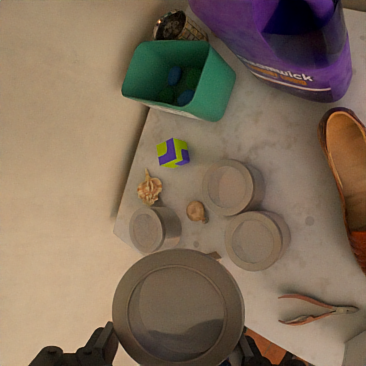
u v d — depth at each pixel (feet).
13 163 1.316
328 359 0.988
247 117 1.356
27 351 1.745
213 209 1.233
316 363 1.018
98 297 2.262
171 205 1.608
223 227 1.394
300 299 1.119
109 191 1.968
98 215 1.961
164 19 1.455
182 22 1.503
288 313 1.144
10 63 1.101
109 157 1.859
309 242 1.127
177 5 1.779
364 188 0.962
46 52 1.231
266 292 1.222
